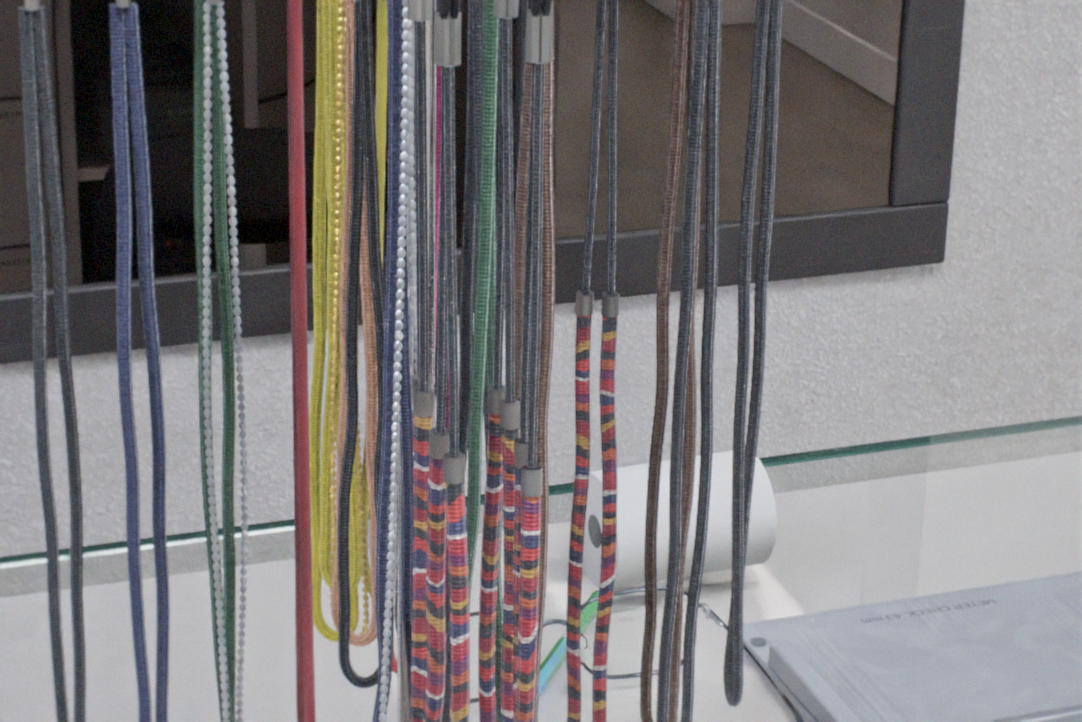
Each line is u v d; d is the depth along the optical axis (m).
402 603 0.803
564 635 1.151
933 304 2.508
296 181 0.787
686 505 0.855
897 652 1.150
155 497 0.799
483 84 0.718
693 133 0.787
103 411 2.256
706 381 0.821
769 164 0.823
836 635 1.164
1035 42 2.440
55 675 0.805
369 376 0.864
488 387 0.737
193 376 2.272
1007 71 2.441
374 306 0.834
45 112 0.743
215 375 2.279
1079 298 2.564
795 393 2.491
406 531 0.794
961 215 2.482
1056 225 2.523
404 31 0.713
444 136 0.652
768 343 2.460
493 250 0.743
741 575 0.869
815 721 1.093
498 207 0.714
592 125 0.805
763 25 0.803
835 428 2.521
